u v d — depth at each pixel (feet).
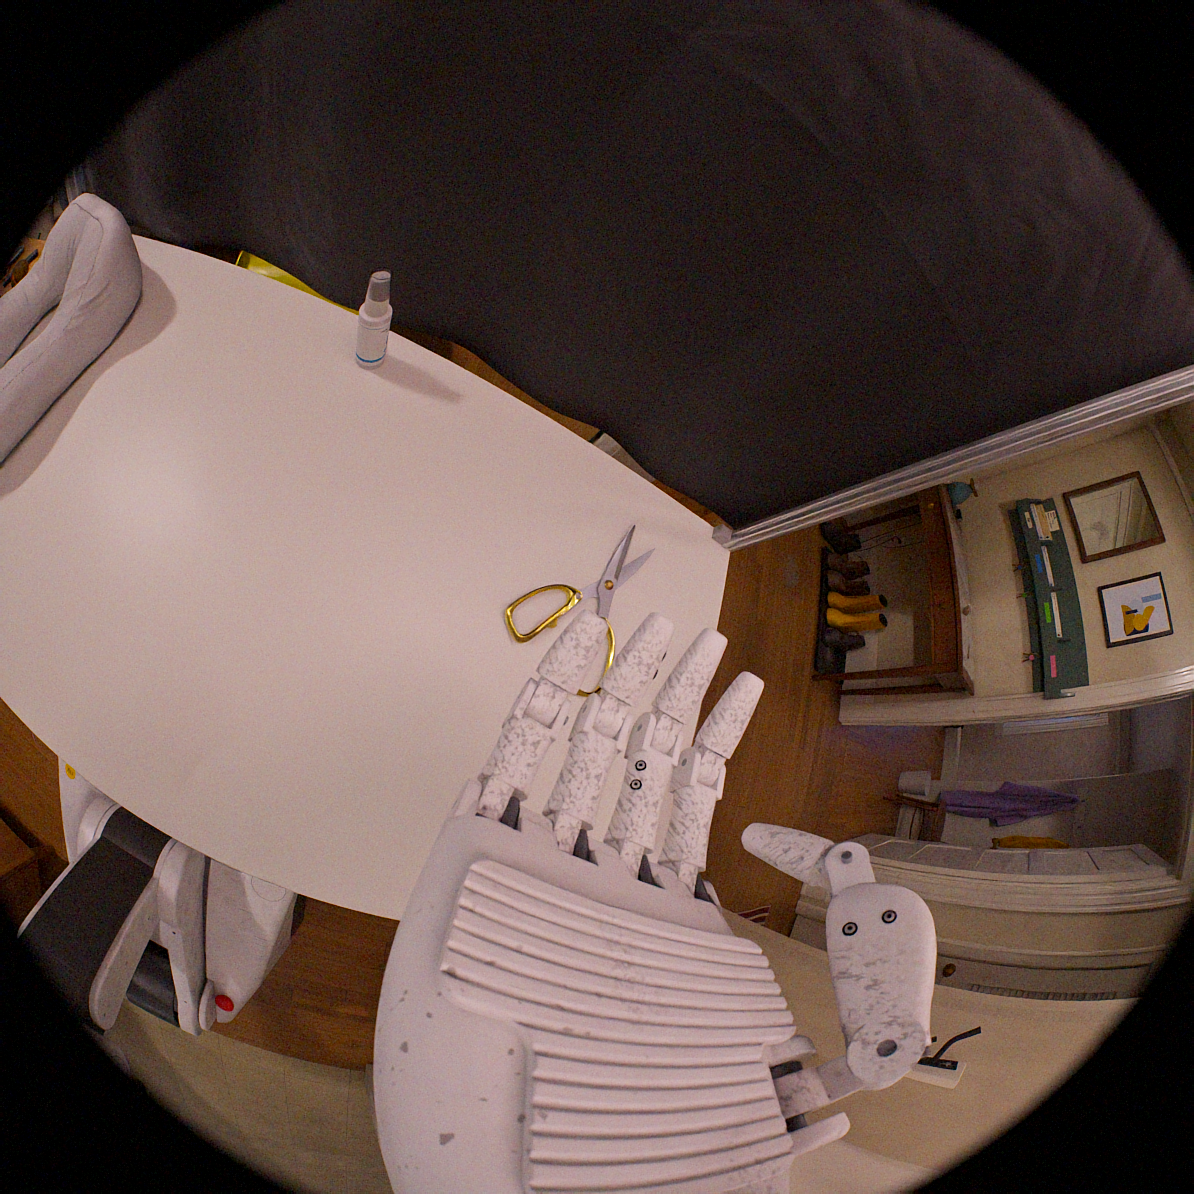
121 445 0.556
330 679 0.863
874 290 0.623
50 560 0.388
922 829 7.319
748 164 0.470
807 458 1.237
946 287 0.509
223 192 0.483
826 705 6.335
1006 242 0.322
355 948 2.246
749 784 4.987
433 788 0.944
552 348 1.100
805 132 0.358
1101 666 2.621
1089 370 0.405
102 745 0.444
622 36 0.249
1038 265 0.308
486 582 1.133
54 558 0.400
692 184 0.550
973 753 10.131
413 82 0.319
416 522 1.052
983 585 4.916
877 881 4.380
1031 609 3.968
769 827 0.329
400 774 0.908
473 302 1.021
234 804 0.650
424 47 0.230
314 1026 1.665
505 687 1.107
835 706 6.514
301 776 0.770
